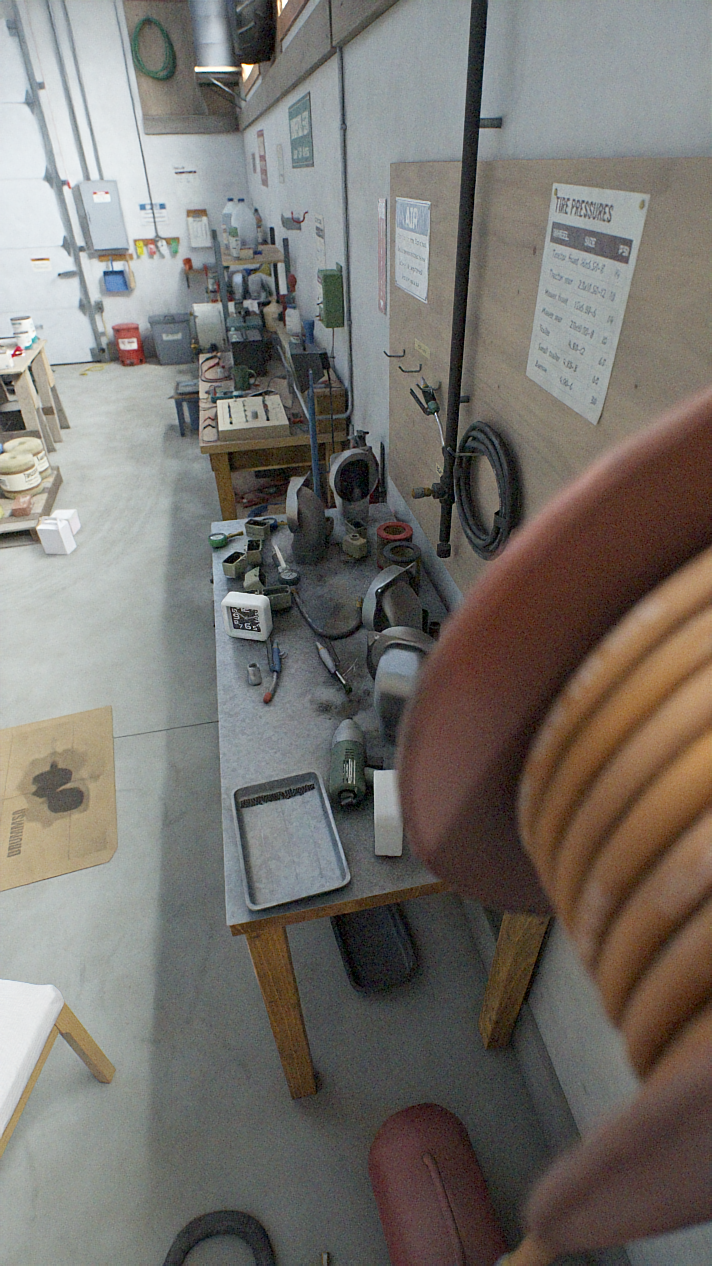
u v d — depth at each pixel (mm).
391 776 1053
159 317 7008
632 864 211
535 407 1002
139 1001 1714
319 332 3250
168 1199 1377
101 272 6915
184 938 1854
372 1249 1306
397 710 1193
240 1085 1551
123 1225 1343
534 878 370
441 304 1356
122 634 3068
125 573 3528
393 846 1027
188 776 2347
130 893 1972
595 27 744
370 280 2023
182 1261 1279
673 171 632
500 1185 1386
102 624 3139
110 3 5673
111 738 2506
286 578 1694
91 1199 1379
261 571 1729
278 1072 1573
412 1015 1673
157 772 2366
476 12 916
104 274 6897
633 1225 237
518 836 338
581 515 216
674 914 194
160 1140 1464
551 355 926
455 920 1881
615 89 727
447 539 1466
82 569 3573
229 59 5370
